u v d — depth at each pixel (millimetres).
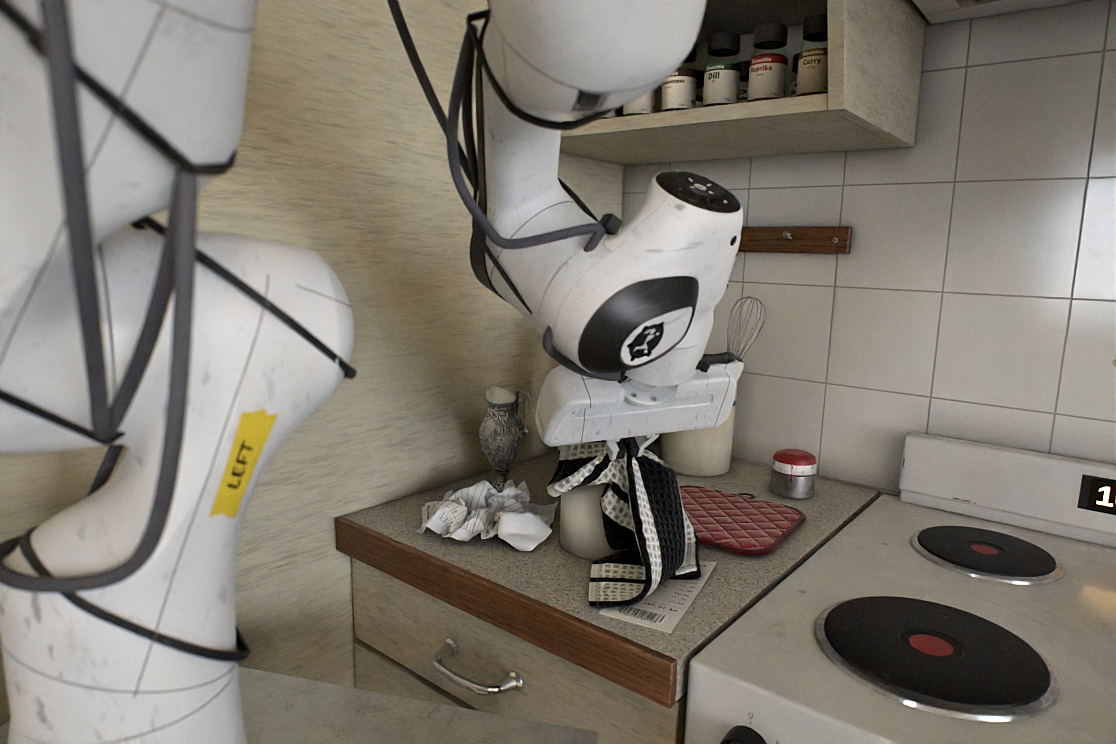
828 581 761
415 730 570
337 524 901
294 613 881
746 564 799
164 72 247
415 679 871
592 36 333
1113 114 849
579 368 583
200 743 373
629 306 500
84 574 332
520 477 1089
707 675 597
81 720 338
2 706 648
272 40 769
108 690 339
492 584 735
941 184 976
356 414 916
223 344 346
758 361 1176
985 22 922
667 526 746
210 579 371
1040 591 747
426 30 925
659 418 710
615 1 320
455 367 1040
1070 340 903
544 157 519
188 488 347
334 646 934
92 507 363
